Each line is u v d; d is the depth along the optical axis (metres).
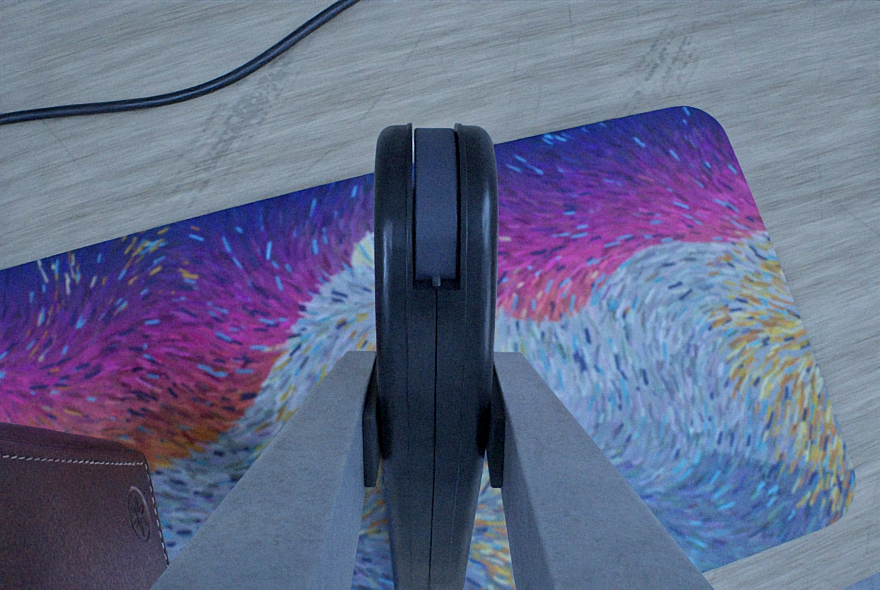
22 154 0.258
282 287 0.246
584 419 0.239
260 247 0.249
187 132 0.263
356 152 0.264
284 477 0.090
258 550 0.073
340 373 0.133
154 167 0.259
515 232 0.255
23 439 0.162
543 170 0.262
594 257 0.254
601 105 0.274
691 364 0.246
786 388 0.245
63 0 0.276
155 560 0.208
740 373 0.246
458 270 0.115
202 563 0.070
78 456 0.177
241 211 0.252
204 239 0.249
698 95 0.277
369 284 0.248
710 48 0.284
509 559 0.226
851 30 0.291
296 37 0.270
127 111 0.264
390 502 0.140
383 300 0.109
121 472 0.203
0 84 0.265
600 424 0.239
